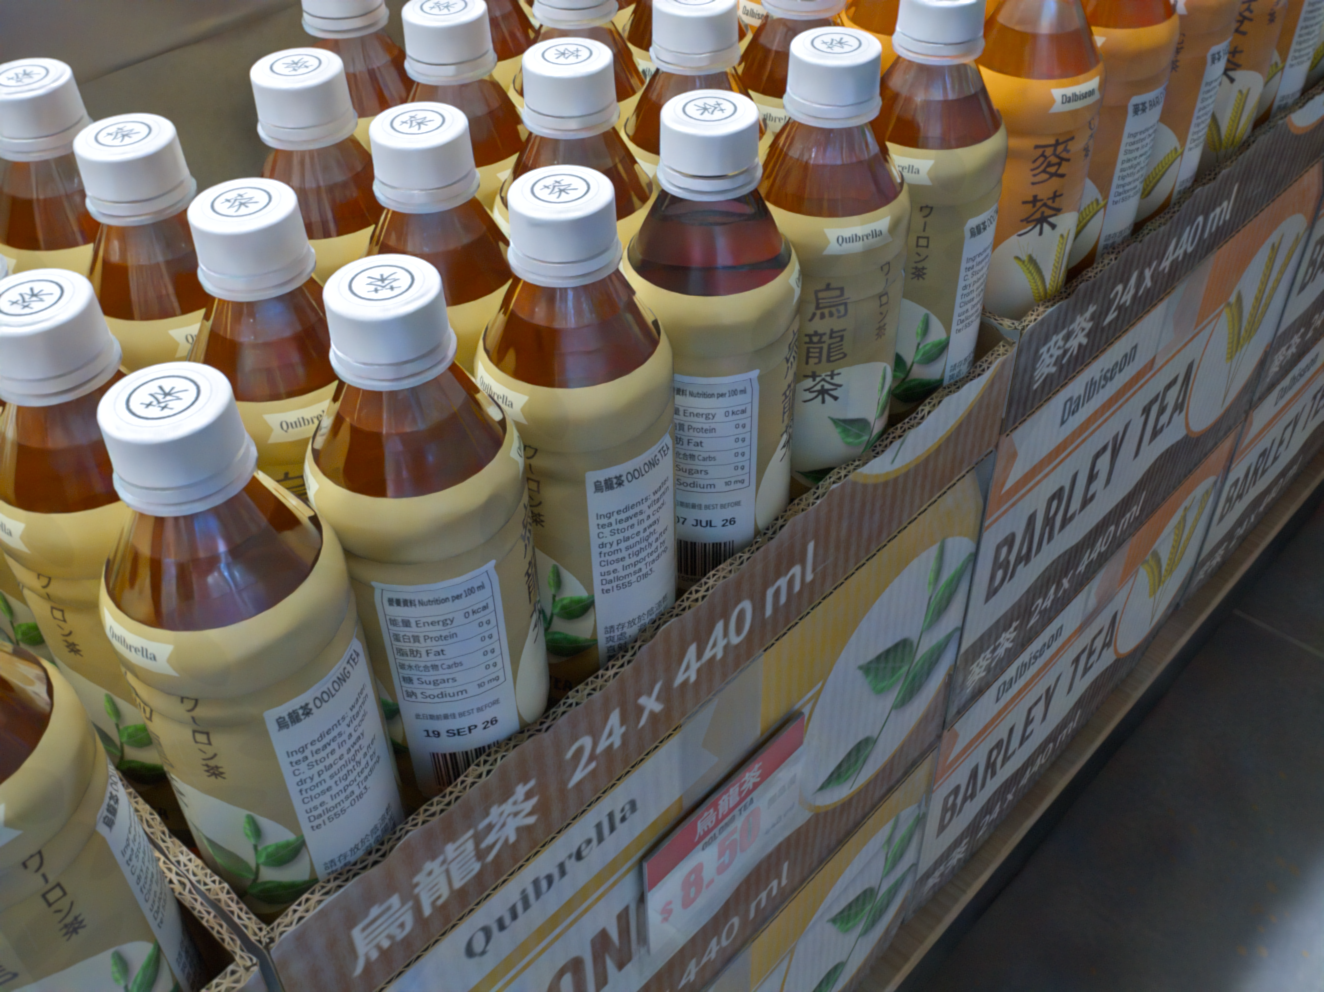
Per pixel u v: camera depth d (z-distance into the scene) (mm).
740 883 628
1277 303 902
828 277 469
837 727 631
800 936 741
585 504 413
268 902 392
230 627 322
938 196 498
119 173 399
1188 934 1049
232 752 345
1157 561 980
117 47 499
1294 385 1057
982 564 689
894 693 671
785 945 724
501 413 379
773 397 454
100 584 366
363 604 381
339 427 357
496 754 420
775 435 467
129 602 324
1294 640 1273
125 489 312
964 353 556
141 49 508
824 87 438
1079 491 753
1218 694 1225
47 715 302
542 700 437
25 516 354
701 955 633
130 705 399
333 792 371
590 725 452
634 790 503
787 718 581
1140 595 985
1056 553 776
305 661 338
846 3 604
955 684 748
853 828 719
